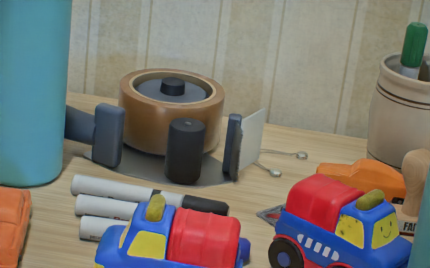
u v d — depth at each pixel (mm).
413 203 945
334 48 1123
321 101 1148
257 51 1136
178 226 758
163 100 1033
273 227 939
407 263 825
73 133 996
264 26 1124
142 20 1140
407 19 1101
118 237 779
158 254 759
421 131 1018
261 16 1121
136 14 1138
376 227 811
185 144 967
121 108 985
